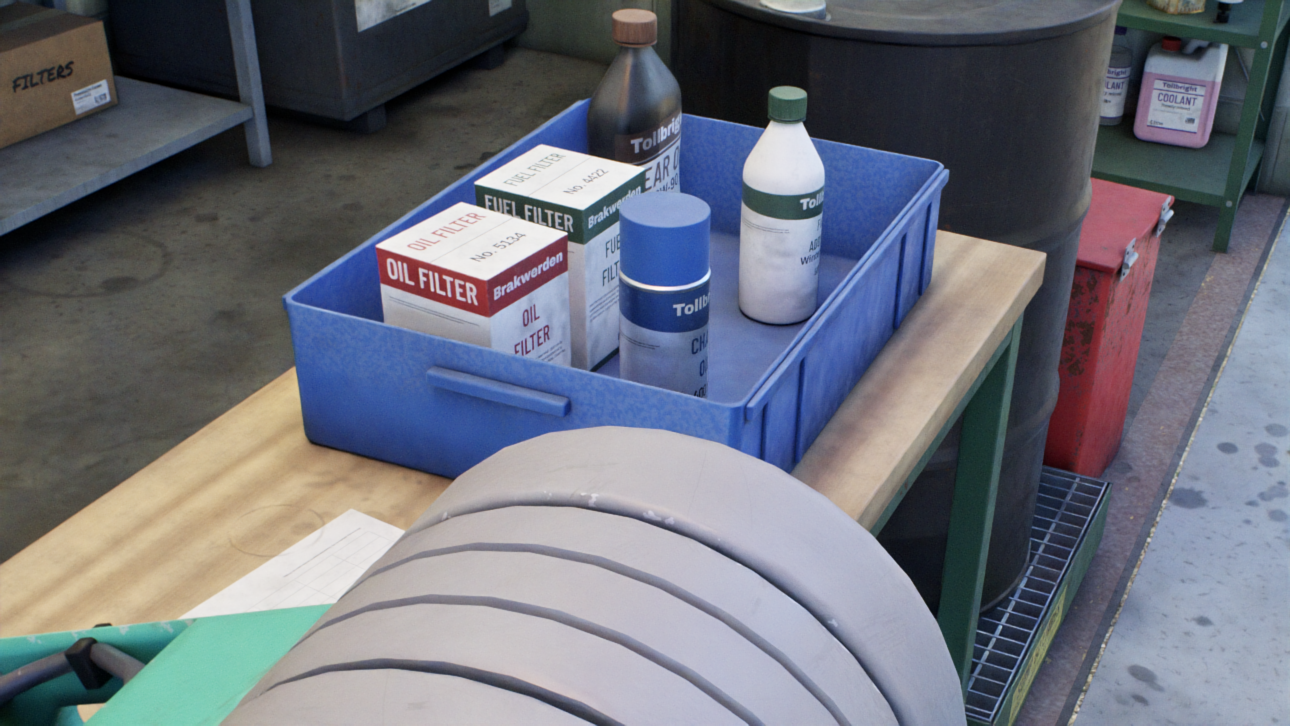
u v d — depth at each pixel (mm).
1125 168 3955
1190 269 3821
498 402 1146
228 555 1111
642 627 200
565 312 1240
